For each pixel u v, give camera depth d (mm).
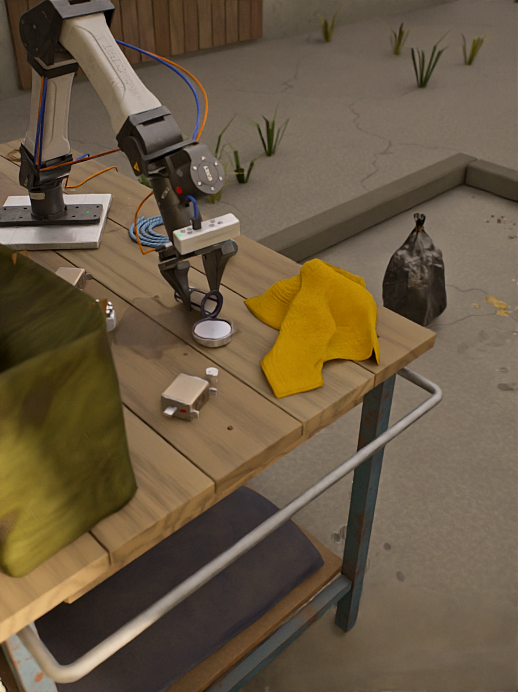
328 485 887
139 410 915
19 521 665
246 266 1222
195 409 900
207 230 941
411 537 1732
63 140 1209
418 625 1536
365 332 1019
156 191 1008
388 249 2942
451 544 1715
